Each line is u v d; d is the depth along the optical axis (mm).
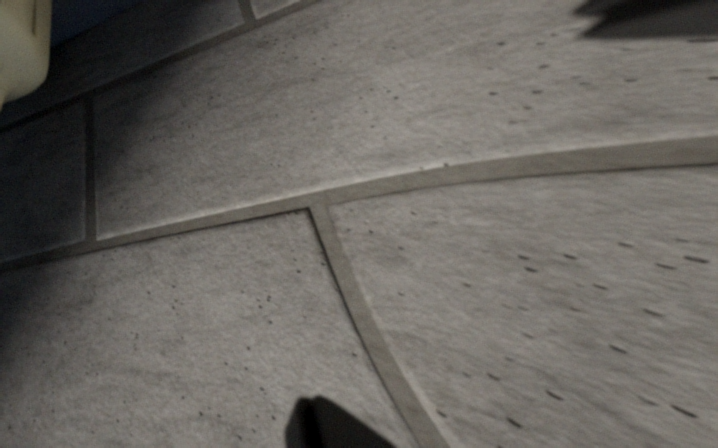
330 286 270
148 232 358
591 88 270
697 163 249
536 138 265
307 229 292
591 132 261
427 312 246
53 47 577
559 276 238
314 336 262
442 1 326
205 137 372
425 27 321
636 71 269
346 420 56
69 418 318
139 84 449
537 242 245
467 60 298
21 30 351
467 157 271
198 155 366
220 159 353
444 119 286
